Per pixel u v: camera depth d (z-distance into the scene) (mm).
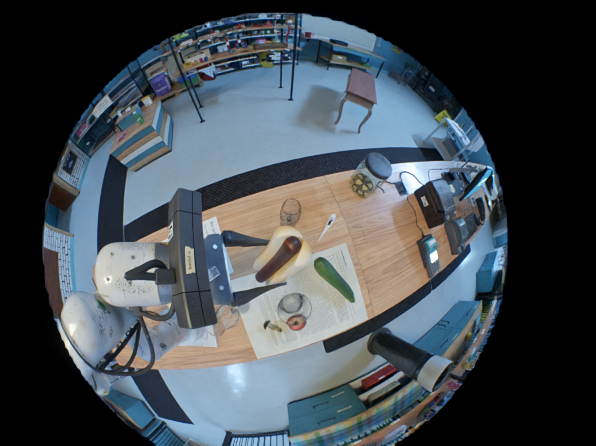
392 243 576
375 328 1378
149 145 1437
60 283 971
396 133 1813
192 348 514
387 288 548
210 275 200
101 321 99
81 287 1424
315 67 2159
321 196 606
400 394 729
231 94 1932
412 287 545
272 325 532
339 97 1925
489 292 992
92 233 1573
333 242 578
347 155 1697
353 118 1828
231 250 575
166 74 1561
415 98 2185
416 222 588
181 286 114
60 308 761
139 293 134
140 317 145
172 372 1297
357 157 1695
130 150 1322
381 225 588
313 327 530
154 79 1418
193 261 128
